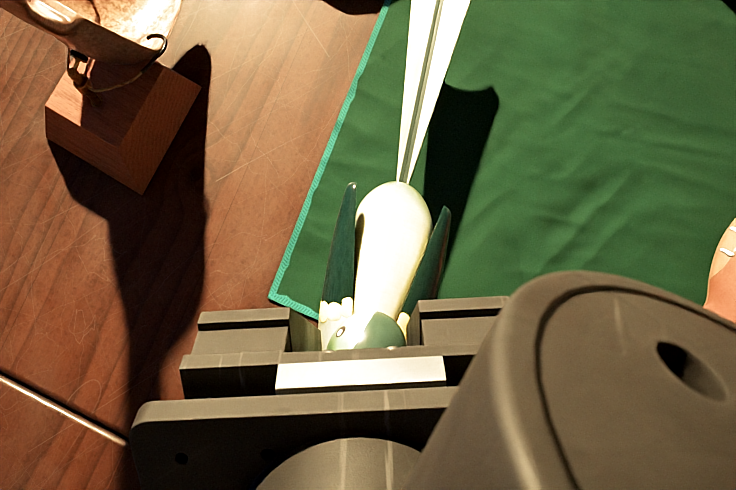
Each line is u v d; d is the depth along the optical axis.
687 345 0.064
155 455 0.148
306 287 0.341
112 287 0.342
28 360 0.334
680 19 0.375
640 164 0.357
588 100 0.364
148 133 0.340
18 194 0.352
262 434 0.145
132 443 0.146
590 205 0.352
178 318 0.339
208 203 0.352
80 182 0.353
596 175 0.355
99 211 0.350
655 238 0.348
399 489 0.134
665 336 0.064
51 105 0.330
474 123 0.361
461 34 0.372
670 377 0.057
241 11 0.376
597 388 0.050
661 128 0.361
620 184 0.354
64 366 0.333
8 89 0.364
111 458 0.324
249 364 0.157
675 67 0.369
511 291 0.342
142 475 0.150
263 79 0.367
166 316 0.339
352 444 0.142
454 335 0.168
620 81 0.367
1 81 0.365
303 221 0.349
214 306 0.340
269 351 0.161
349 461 0.138
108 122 0.329
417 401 0.144
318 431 0.145
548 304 0.058
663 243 0.348
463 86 0.366
